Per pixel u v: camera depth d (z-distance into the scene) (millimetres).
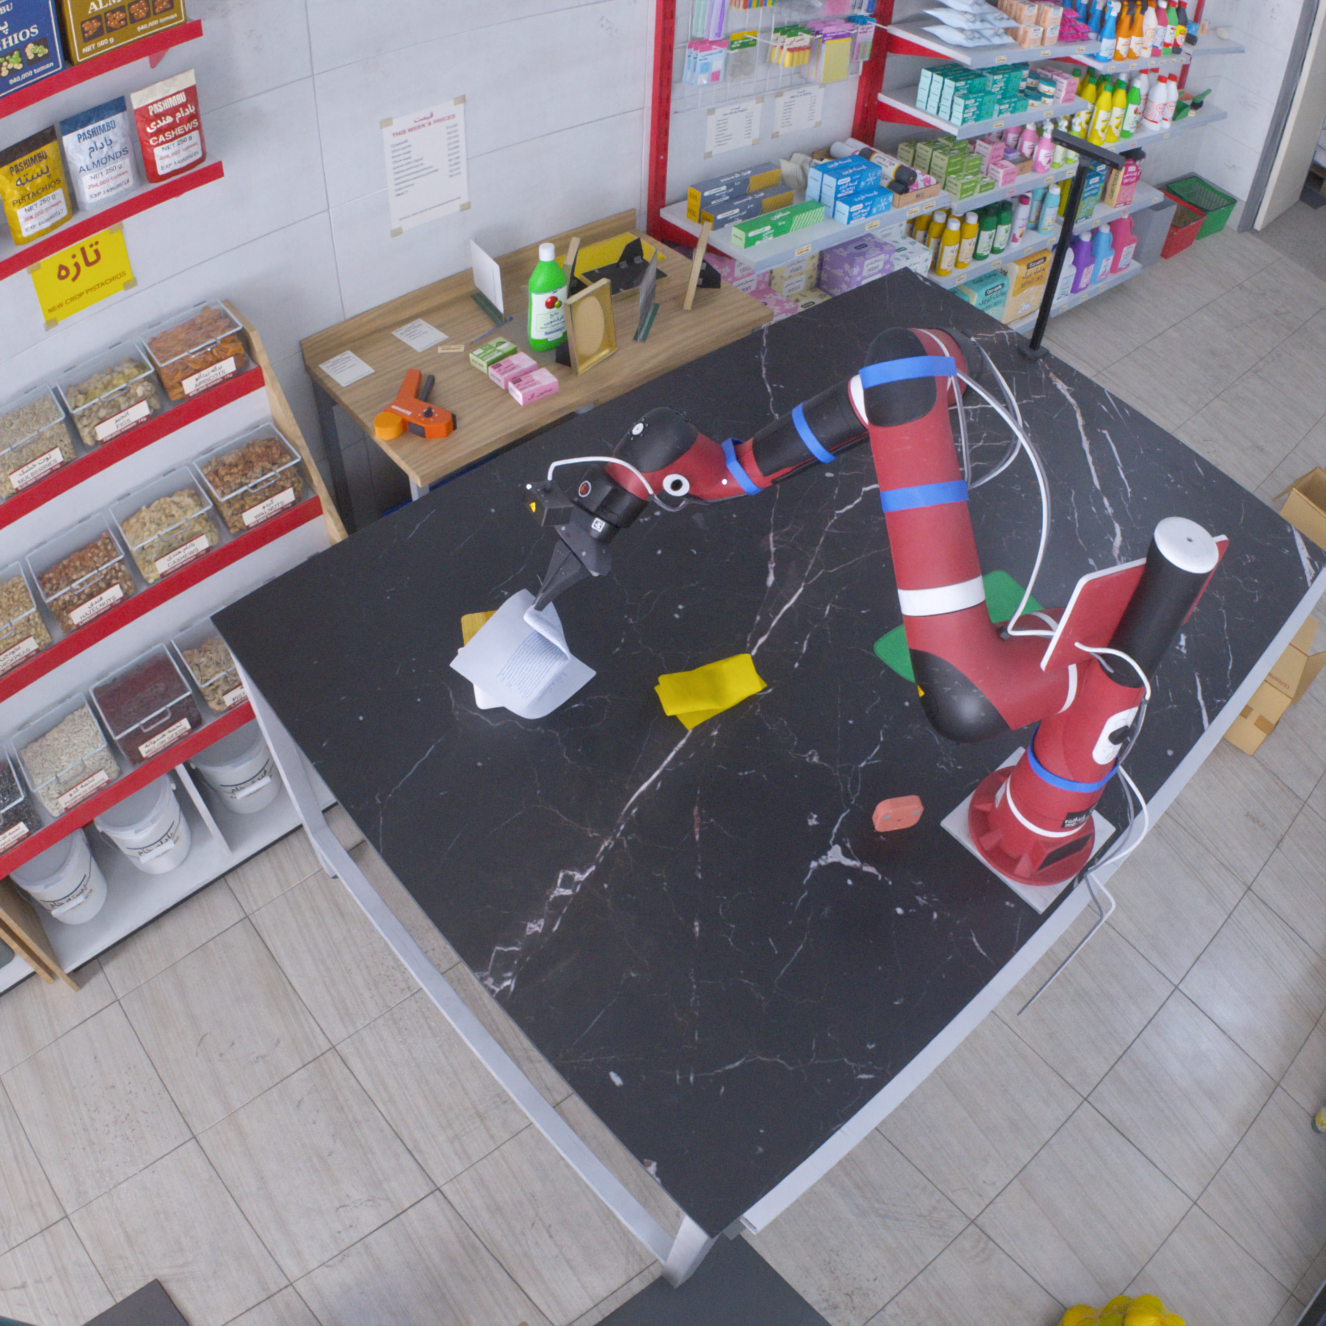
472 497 1969
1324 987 2316
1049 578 1906
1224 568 1957
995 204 3316
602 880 1494
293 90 1852
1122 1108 2145
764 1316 1860
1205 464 2168
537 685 1606
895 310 2451
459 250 2448
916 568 1245
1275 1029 2250
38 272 1711
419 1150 2062
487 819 1547
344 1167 2021
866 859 1530
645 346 2401
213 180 1694
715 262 2729
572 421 2119
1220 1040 2242
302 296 2228
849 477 2048
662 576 1861
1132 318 4256
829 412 1444
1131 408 2275
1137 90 3352
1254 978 2344
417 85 2044
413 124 2109
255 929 2363
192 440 2029
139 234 1831
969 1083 2199
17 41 1243
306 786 2165
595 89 2369
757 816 1570
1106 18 3007
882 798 1597
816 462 1506
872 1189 2044
